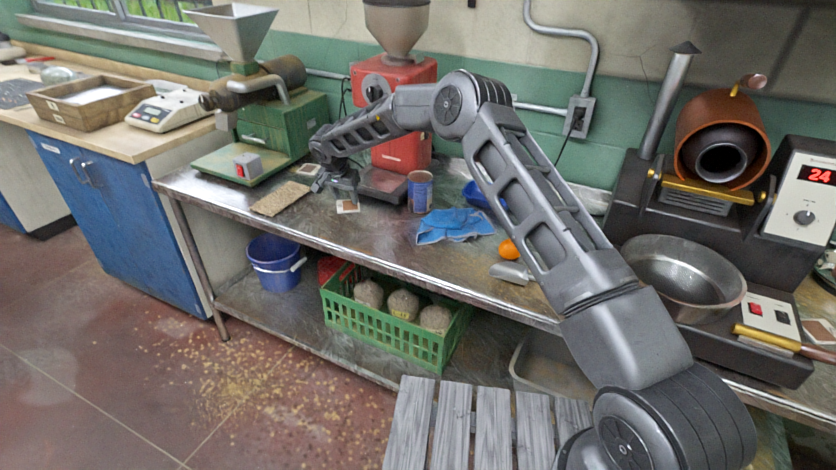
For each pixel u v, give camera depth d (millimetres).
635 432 476
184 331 1985
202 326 2011
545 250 603
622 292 532
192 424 1622
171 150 1549
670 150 1239
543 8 1197
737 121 814
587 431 651
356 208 1322
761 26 1015
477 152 681
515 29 1258
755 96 1087
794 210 875
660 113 1103
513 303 1009
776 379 814
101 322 2025
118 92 1732
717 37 1061
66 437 1580
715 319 838
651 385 497
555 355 1543
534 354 1577
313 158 1613
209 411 1666
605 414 521
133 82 1753
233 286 1855
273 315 1722
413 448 709
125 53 2128
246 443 1566
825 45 984
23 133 2295
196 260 1661
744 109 865
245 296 1807
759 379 851
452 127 702
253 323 1699
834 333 942
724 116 835
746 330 812
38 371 1805
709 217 950
